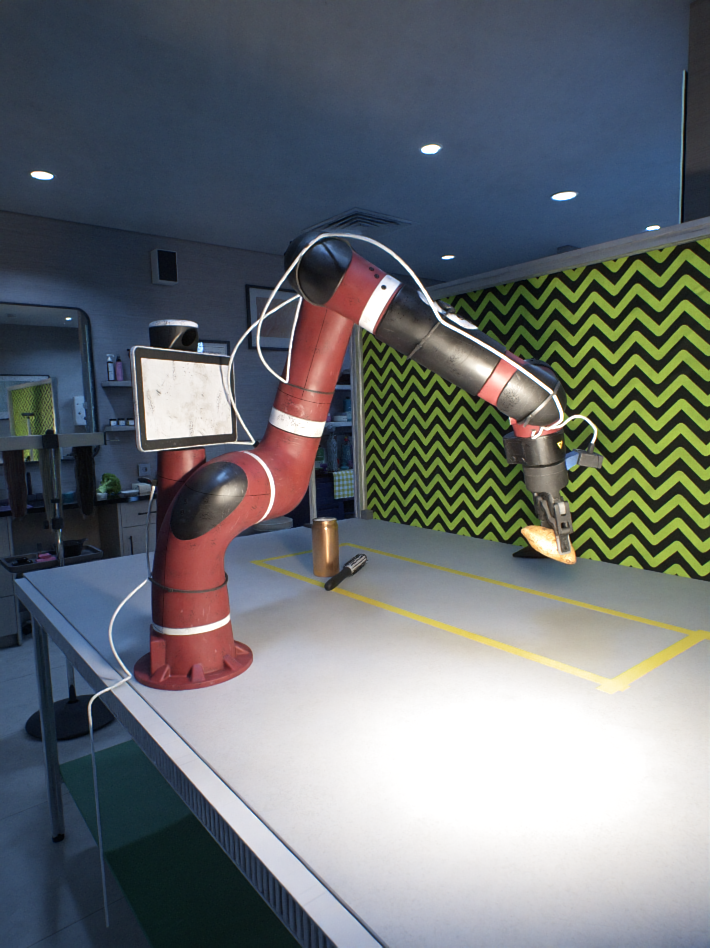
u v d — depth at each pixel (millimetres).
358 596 1483
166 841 1547
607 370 1670
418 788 727
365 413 2514
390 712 911
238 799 722
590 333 1699
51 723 1853
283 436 1137
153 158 3037
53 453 2534
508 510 1981
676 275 1506
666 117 2774
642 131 2910
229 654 1084
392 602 1430
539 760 776
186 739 854
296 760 794
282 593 1529
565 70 2355
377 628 1263
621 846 622
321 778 753
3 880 1740
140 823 1619
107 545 4065
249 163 3135
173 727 889
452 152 3080
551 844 628
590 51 2233
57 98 2440
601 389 1689
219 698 974
